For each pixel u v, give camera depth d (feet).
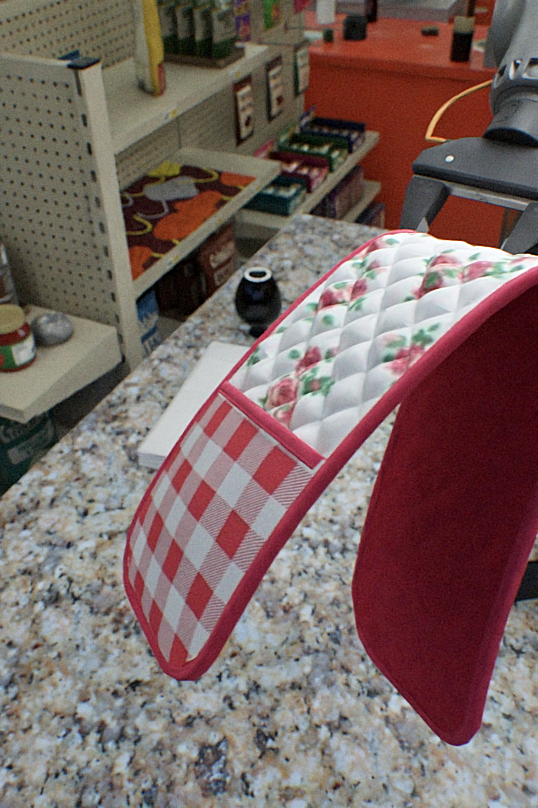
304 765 3.195
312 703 3.403
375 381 1.548
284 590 3.869
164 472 1.946
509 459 1.844
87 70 4.475
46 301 5.733
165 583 1.702
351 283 1.916
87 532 4.196
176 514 1.755
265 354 1.932
